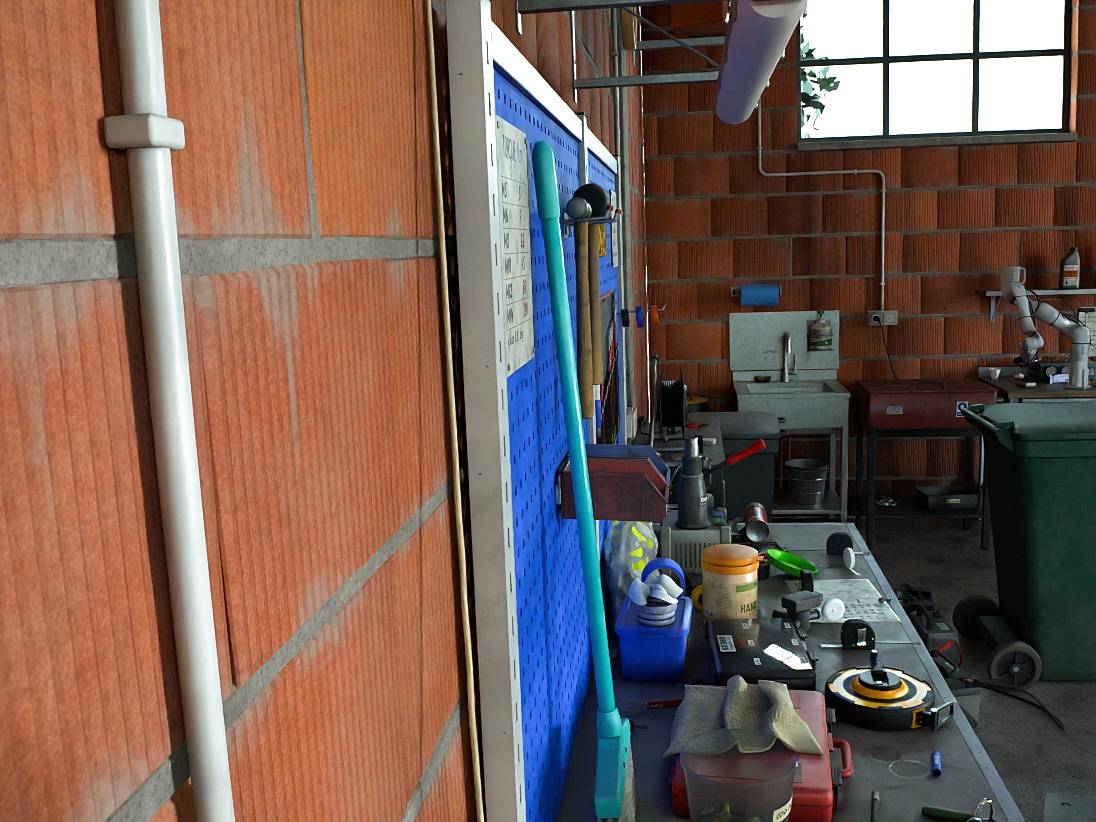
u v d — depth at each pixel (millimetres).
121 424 450
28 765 379
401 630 886
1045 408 3964
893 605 2362
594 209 1666
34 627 385
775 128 5994
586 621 1984
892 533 5954
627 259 3941
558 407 1605
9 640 371
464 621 937
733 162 6060
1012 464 3803
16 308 379
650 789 1608
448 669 1052
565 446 1688
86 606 420
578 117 1952
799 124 6083
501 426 1052
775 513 5825
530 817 1275
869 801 1543
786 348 6117
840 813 1515
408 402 917
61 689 401
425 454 974
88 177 428
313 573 677
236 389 567
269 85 617
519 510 1227
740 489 4565
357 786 761
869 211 5997
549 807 1444
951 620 4579
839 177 5989
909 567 5335
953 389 5467
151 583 473
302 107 670
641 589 1990
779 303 6159
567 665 1674
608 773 1380
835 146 5938
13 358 377
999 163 5849
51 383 400
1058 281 5910
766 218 6086
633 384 4230
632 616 2051
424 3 989
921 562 5407
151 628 472
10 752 369
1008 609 4104
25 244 386
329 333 716
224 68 557
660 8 5971
